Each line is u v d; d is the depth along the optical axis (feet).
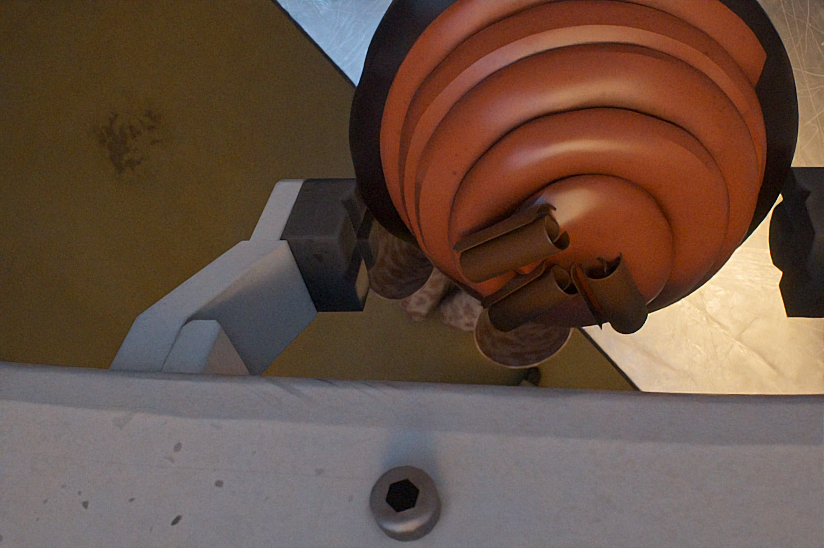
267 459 0.210
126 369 0.281
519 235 0.239
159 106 4.584
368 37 0.900
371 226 0.381
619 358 0.910
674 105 0.239
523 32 0.252
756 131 0.265
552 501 0.185
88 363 5.320
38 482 0.218
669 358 0.892
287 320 0.352
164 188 4.729
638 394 0.209
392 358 4.556
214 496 0.204
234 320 0.321
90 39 4.613
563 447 0.196
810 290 0.299
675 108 0.240
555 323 0.290
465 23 0.271
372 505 0.185
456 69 0.264
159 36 4.458
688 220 0.254
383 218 0.357
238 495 0.203
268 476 0.206
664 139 0.233
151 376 0.247
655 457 0.189
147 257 4.910
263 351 0.346
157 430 0.225
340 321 4.598
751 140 0.256
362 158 0.332
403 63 0.290
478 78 0.260
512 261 0.243
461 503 0.190
